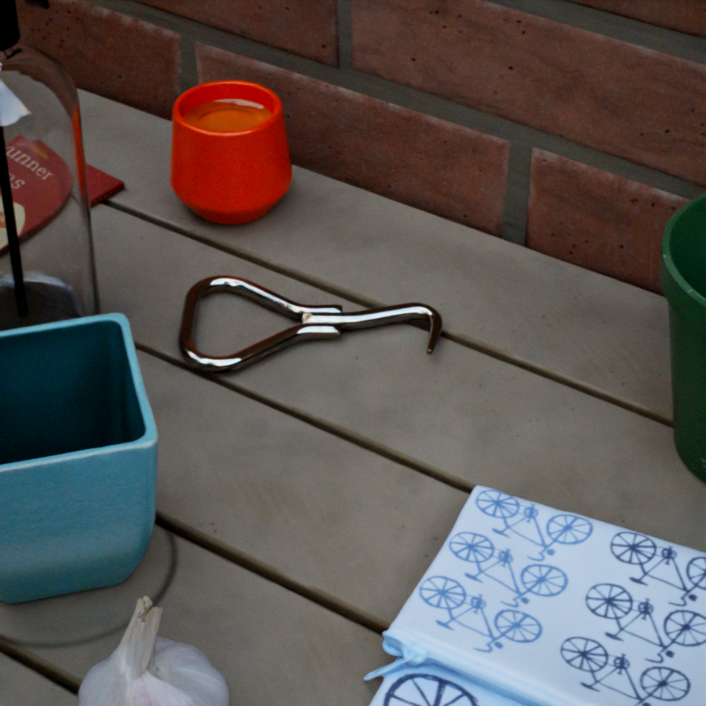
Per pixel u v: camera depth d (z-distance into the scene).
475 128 0.886
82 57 1.027
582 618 0.657
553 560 0.681
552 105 0.848
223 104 0.903
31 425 0.704
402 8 0.870
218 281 0.845
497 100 0.867
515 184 0.891
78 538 0.646
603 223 0.867
